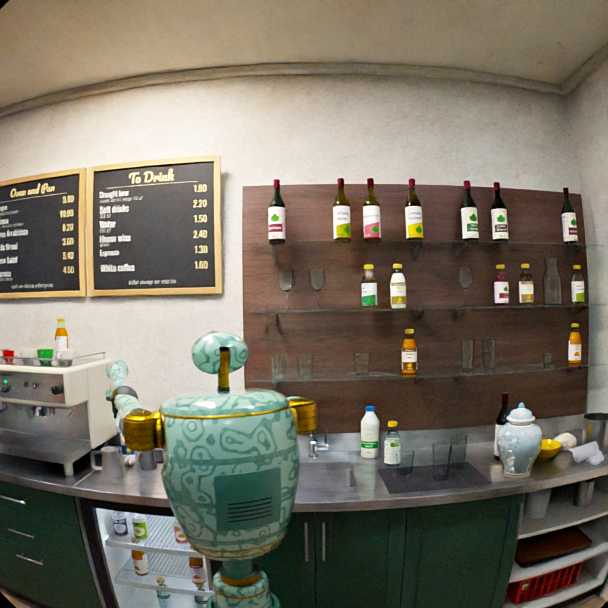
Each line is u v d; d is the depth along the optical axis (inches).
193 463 41.11
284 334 84.54
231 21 68.46
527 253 84.88
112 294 84.53
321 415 84.24
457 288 84.73
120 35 67.83
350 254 84.84
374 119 86.33
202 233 83.95
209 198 83.38
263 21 69.18
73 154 86.19
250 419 43.20
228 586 45.11
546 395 84.31
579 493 67.85
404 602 60.76
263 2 63.35
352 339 84.53
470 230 79.27
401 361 84.45
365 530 61.36
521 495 61.13
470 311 84.64
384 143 86.23
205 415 42.33
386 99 86.42
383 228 84.94
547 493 77.13
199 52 78.20
